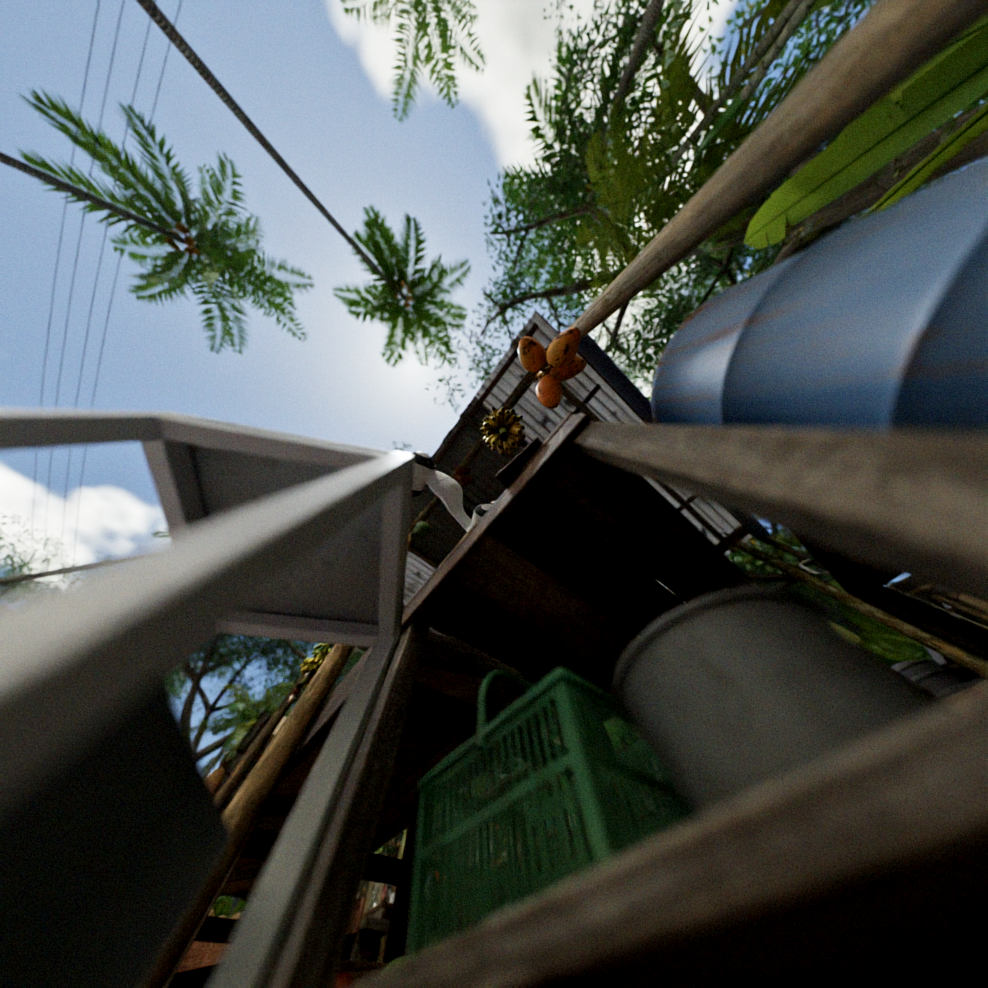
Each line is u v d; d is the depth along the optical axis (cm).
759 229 255.8
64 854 12.3
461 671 75.0
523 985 13.3
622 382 148.8
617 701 28.3
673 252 52.8
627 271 66.1
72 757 12.0
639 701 24.7
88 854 13.2
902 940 12.9
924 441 11.5
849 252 25.3
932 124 193.2
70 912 12.9
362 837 33.1
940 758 8.6
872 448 12.9
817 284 26.8
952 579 10.7
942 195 20.9
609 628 80.2
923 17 22.2
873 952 13.8
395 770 100.0
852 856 8.8
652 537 68.1
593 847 21.1
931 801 8.4
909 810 8.6
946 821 8.0
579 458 59.0
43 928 12.0
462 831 30.9
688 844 11.7
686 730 20.3
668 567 72.1
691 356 41.7
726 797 17.4
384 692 50.0
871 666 18.3
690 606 23.7
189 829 18.9
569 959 12.5
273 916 22.0
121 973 15.8
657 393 49.8
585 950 12.3
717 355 36.9
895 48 23.8
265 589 13.7
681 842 11.9
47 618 7.4
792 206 243.3
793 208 243.6
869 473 12.4
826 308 25.3
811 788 10.2
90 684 7.4
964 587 10.6
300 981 24.1
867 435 13.3
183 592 9.6
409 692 51.2
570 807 23.8
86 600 8.2
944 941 13.5
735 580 74.1
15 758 6.3
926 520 10.2
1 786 6.2
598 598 75.3
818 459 14.5
